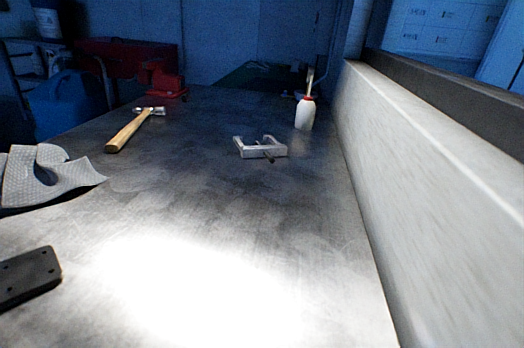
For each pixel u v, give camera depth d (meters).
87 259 0.370
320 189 0.582
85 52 2.181
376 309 0.343
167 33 2.667
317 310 0.335
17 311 0.301
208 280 0.358
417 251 0.319
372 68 0.876
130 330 0.294
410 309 0.316
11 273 0.329
